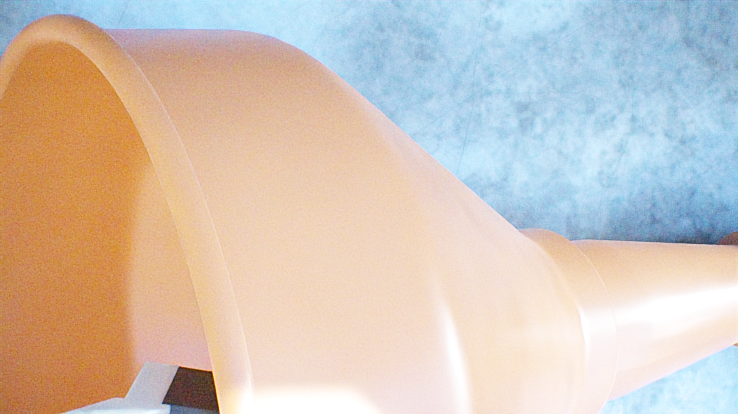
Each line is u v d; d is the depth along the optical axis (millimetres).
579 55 298
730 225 317
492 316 177
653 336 252
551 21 294
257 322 143
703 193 313
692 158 311
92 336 271
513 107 295
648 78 304
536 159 299
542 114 298
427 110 289
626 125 304
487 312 175
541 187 301
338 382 147
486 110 293
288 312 146
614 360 239
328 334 148
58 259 262
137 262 272
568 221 304
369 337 151
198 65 172
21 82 218
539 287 212
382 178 165
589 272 242
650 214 310
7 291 258
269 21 276
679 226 313
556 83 297
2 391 259
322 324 148
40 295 262
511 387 178
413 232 162
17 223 252
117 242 269
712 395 324
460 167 294
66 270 264
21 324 261
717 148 312
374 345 151
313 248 152
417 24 285
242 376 137
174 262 271
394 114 287
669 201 311
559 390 211
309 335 146
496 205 298
